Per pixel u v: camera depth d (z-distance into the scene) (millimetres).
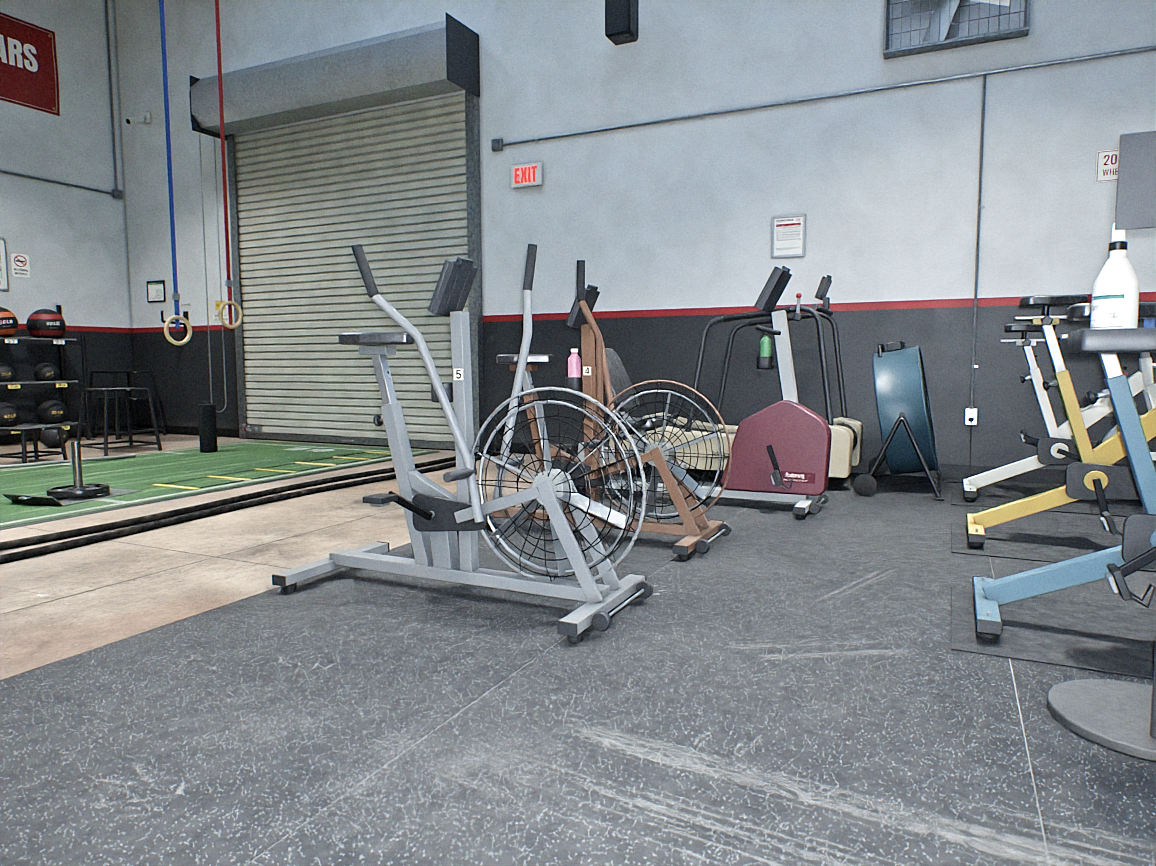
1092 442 4377
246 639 2325
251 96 7476
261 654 2204
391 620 2492
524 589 2610
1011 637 2304
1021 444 5276
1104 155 4941
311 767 1587
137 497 4751
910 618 2493
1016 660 2140
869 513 4214
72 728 1761
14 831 1373
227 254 6453
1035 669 2077
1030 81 5087
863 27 5503
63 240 8566
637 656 2179
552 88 6610
